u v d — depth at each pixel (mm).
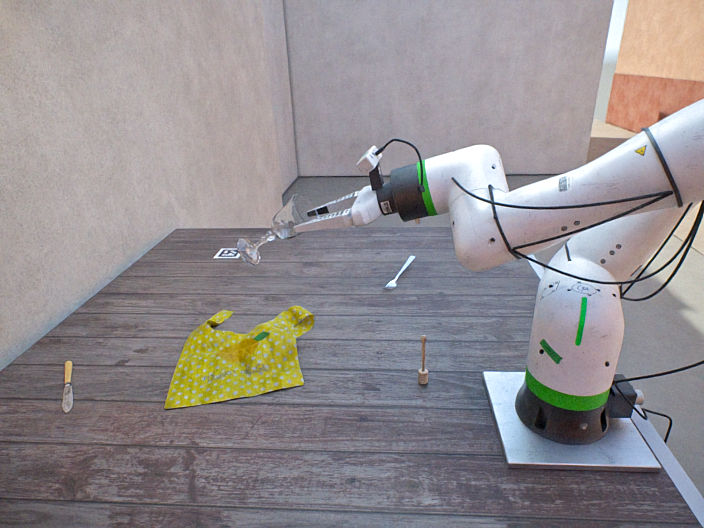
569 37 4907
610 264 817
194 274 1455
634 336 2409
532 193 680
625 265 813
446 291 1301
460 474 737
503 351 1034
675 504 678
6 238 1119
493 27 4929
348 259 1525
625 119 8301
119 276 1459
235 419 865
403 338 1093
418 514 676
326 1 4963
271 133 3369
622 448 758
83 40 1382
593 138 7597
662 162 576
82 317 1230
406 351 1045
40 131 1221
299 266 1486
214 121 2348
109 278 1515
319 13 5016
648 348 2310
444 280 1364
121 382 975
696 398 1975
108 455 795
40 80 1219
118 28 1551
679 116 581
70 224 1335
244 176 2802
